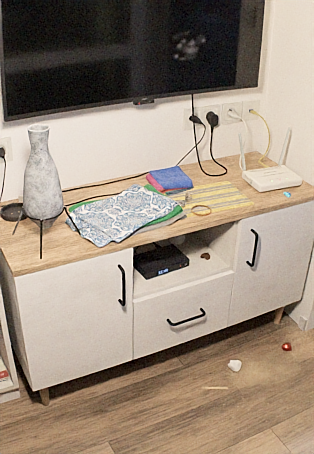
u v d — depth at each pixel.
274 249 1.881
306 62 1.807
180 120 1.926
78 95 1.572
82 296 1.573
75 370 1.707
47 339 1.589
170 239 1.927
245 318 1.993
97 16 1.475
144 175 1.934
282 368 1.978
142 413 1.786
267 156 2.145
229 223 1.784
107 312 1.650
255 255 1.790
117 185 1.861
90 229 1.585
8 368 1.755
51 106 1.548
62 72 1.512
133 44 1.572
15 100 1.486
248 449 1.657
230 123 2.037
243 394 1.867
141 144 1.898
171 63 1.664
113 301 1.640
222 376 1.943
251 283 1.909
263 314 2.251
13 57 1.421
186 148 1.998
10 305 1.624
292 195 1.837
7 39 1.387
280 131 2.034
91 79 1.566
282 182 1.856
